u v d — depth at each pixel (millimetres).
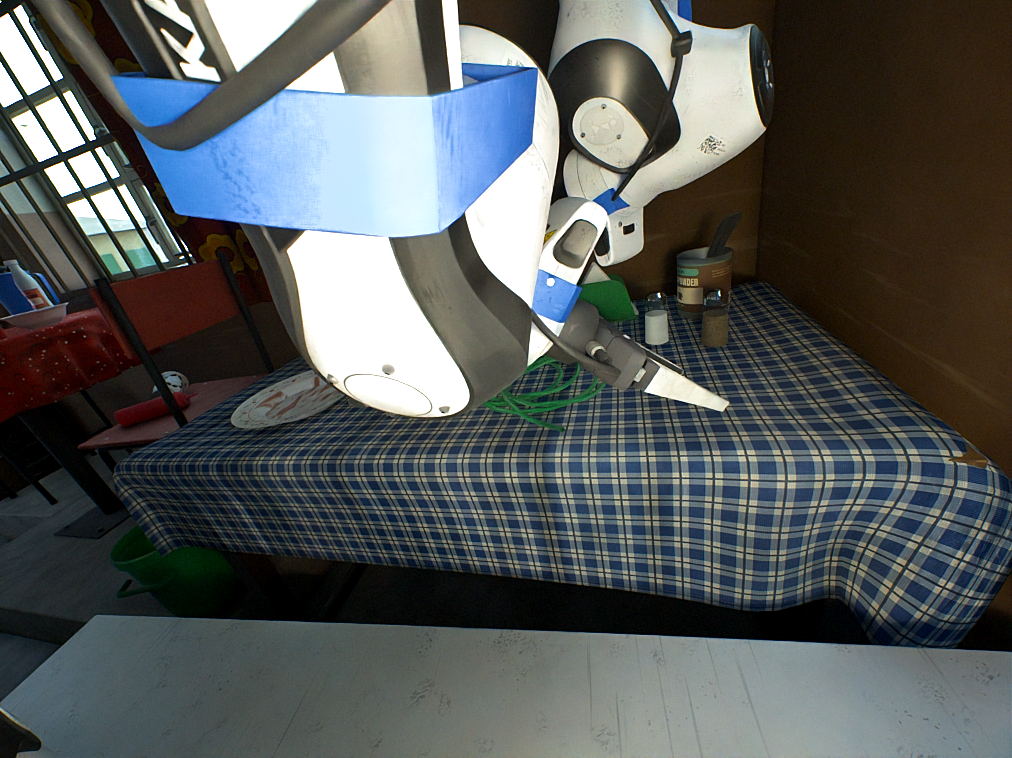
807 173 738
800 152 761
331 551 637
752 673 276
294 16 64
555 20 932
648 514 438
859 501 364
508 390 602
